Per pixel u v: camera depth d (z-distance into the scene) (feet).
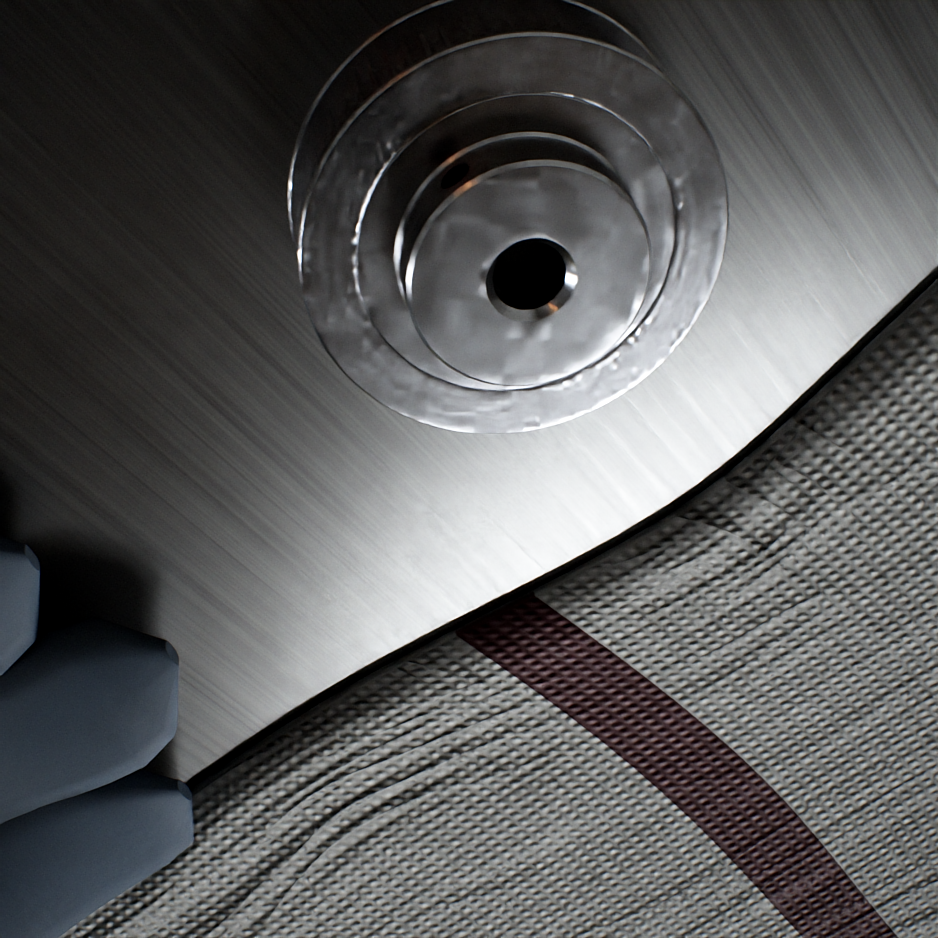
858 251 0.538
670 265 0.478
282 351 0.520
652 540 0.594
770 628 0.634
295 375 0.527
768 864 0.730
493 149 0.437
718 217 0.470
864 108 0.506
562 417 0.504
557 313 0.457
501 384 0.469
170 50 0.453
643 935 0.746
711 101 0.494
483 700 0.629
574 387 0.498
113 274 0.492
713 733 0.667
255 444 0.540
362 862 0.674
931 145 0.518
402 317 0.471
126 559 0.560
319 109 0.468
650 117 0.447
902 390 0.572
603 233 0.444
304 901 0.682
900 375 0.568
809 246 0.533
